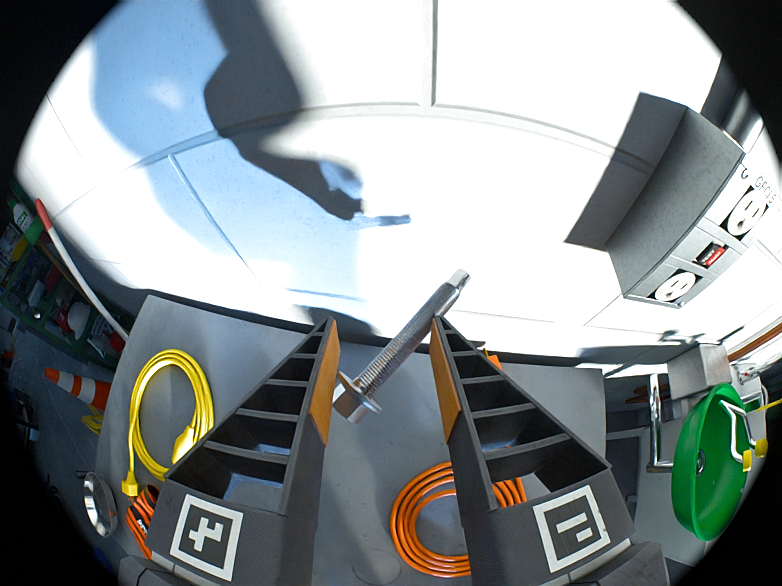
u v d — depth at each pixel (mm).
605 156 94
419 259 206
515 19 54
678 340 236
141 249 278
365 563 201
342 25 67
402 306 282
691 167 56
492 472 60
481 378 80
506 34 61
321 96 101
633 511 645
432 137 115
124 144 111
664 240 84
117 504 170
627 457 841
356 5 59
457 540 216
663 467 244
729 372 179
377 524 234
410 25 66
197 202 178
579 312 228
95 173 132
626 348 286
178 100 91
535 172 118
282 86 95
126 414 283
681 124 53
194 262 281
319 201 167
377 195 156
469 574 180
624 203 112
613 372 390
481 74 81
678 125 56
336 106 105
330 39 73
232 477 60
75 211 197
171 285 388
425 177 138
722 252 60
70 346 660
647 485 387
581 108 78
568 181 116
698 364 220
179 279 349
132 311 1023
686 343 238
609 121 77
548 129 94
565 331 270
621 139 81
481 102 93
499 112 95
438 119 106
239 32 63
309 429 66
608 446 906
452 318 287
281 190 161
